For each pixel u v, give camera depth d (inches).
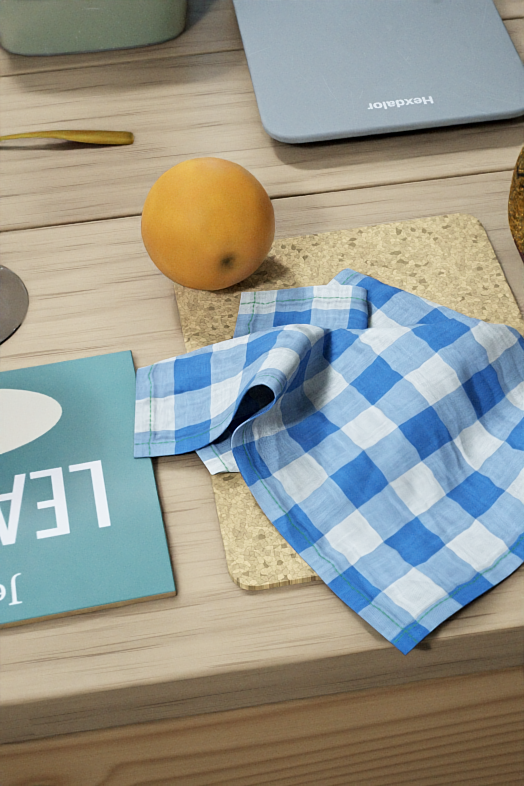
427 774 28.30
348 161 30.23
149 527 23.44
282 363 23.65
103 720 22.47
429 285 27.29
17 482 24.18
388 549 22.97
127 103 31.91
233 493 23.92
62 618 22.49
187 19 34.18
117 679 21.69
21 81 32.62
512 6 34.15
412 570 22.60
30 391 25.64
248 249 25.78
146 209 26.02
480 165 30.01
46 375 25.90
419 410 23.94
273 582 22.65
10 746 24.25
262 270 27.72
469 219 28.58
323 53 31.84
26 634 22.30
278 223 28.91
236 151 30.59
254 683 22.26
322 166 30.14
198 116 31.49
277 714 24.91
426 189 29.51
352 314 26.14
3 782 25.39
